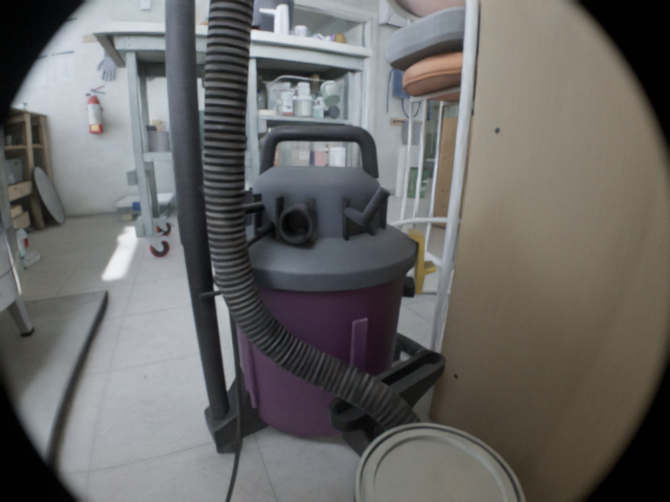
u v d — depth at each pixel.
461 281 0.501
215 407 0.466
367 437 0.442
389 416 0.333
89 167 2.528
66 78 2.227
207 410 0.496
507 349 0.433
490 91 0.404
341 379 0.351
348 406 0.387
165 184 2.862
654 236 0.255
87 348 0.790
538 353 0.389
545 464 0.382
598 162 0.297
